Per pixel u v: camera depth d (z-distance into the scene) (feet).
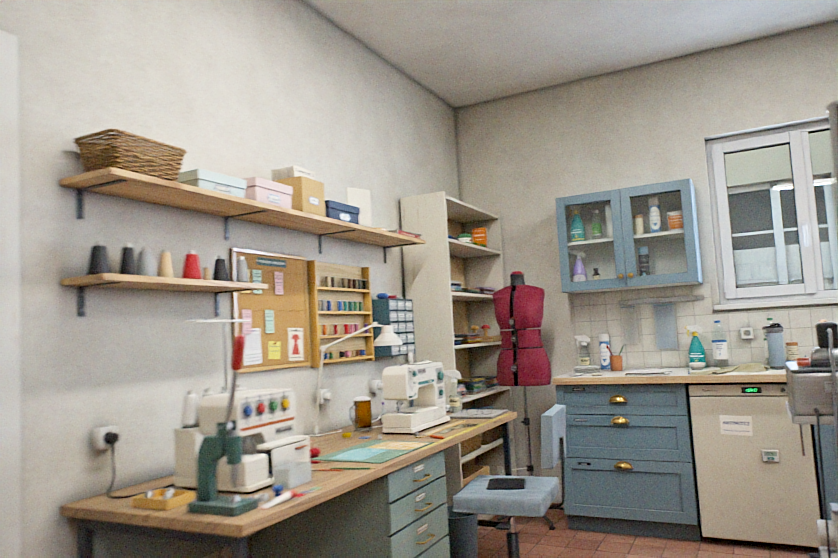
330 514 7.791
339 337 10.629
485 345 13.849
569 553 11.258
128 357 7.135
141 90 7.605
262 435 6.724
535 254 15.024
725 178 13.489
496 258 15.258
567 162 14.779
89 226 6.848
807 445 10.697
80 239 6.743
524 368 13.226
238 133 9.023
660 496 11.686
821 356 6.753
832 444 10.519
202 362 8.079
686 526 11.656
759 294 13.101
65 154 6.677
